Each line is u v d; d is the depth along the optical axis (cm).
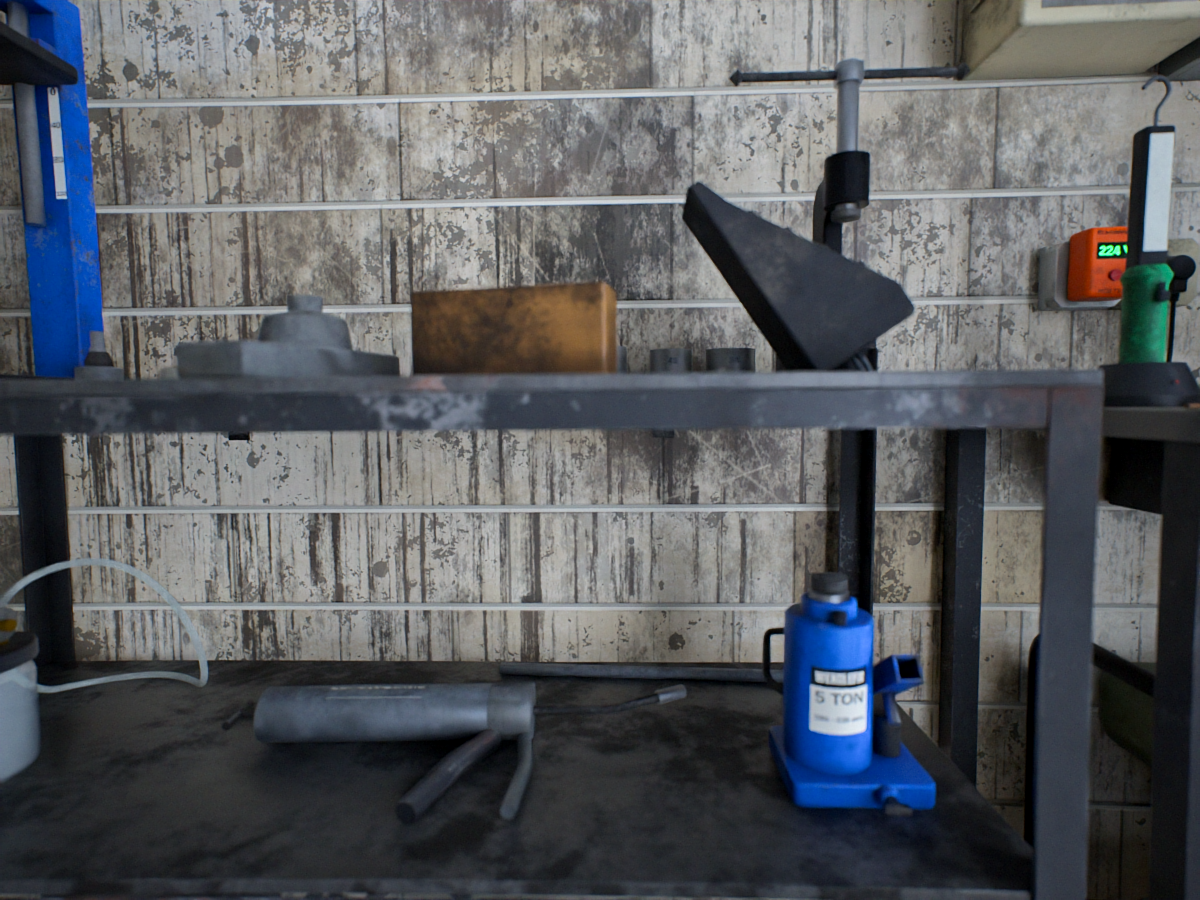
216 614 93.5
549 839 52.9
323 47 87.5
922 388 44.6
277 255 89.6
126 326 91.0
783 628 64.8
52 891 49.4
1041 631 45.4
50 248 79.4
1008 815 91.9
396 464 91.1
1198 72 82.3
